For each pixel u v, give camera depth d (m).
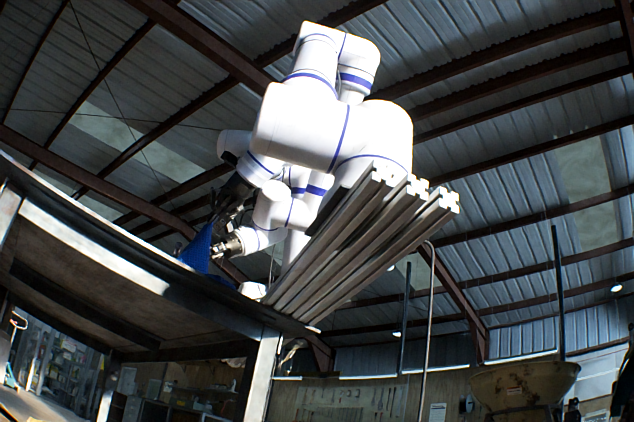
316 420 8.007
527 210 7.309
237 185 1.193
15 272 1.383
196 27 4.874
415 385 7.186
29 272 1.432
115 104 6.610
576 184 6.550
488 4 4.471
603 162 6.026
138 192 9.467
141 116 6.909
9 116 6.756
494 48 5.081
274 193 1.382
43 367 7.102
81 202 10.179
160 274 1.071
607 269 7.717
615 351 6.938
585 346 8.202
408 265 8.863
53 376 8.752
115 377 2.221
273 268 10.912
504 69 5.429
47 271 1.366
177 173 8.621
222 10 4.918
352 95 1.394
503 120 6.171
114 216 10.770
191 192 9.266
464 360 10.303
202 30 4.947
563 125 5.841
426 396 6.914
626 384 1.840
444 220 0.709
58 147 7.797
